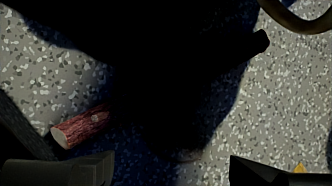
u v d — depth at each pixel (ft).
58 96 1.126
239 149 1.423
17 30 1.063
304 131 1.551
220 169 1.395
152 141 1.269
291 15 1.241
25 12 0.226
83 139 1.117
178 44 1.273
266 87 1.449
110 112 1.144
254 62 1.414
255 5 1.392
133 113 1.177
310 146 1.573
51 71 1.111
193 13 0.207
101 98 1.181
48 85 1.111
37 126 1.109
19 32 1.065
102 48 0.191
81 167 0.690
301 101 1.529
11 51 1.061
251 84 1.418
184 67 1.251
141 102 1.181
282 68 1.473
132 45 0.197
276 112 1.481
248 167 0.740
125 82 1.209
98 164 0.721
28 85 1.088
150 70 1.239
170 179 1.311
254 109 1.435
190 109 1.318
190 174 1.343
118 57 0.195
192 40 1.296
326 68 1.569
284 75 1.480
